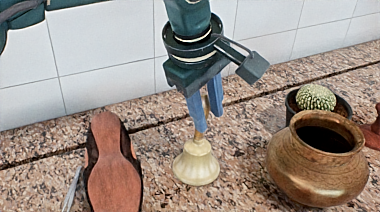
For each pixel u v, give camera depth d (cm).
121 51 69.3
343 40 100.5
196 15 34.9
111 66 70.2
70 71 66.7
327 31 95.0
